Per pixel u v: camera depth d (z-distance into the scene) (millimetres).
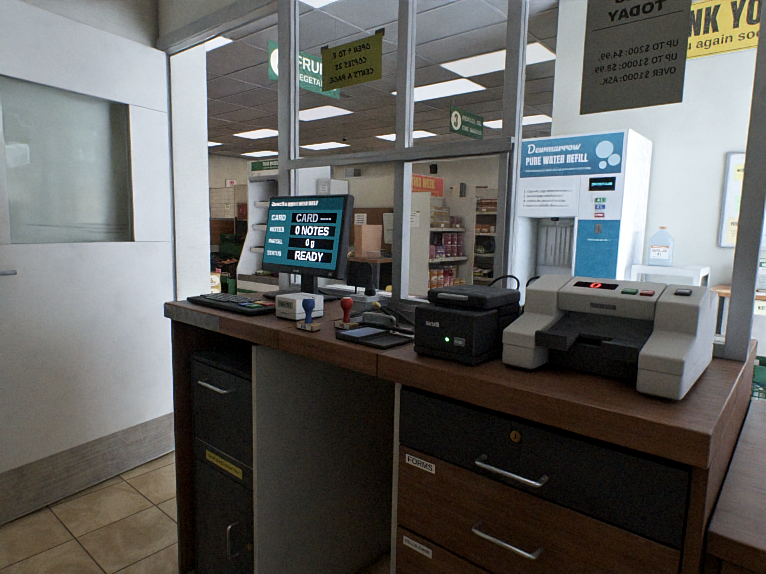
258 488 1361
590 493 756
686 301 802
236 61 5743
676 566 687
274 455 1393
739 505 748
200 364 1580
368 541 1758
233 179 14092
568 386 819
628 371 837
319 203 1619
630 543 724
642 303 836
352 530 1685
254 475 1360
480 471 880
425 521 971
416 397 961
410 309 1520
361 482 1697
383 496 1800
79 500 2145
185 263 2655
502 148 1283
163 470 2419
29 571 1707
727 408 775
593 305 891
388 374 987
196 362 1595
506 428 840
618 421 710
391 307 1520
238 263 6544
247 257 6618
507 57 1275
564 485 782
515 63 1263
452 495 924
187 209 2634
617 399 761
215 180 13672
